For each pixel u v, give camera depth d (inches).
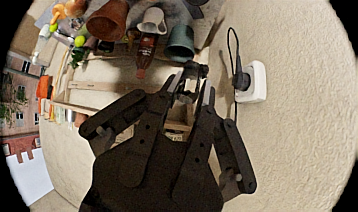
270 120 5.13
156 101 2.86
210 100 3.53
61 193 15.20
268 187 3.69
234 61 10.35
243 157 2.24
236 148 2.37
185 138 18.68
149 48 15.28
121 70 19.82
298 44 2.54
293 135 3.21
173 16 11.30
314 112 2.09
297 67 3.01
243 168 2.05
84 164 18.16
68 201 15.43
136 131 2.04
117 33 10.41
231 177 2.08
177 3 8.86
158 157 2.02
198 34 14.85
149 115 2.33
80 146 18.28
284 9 2.42
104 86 18.06
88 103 18.92
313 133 2.00
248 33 7.23
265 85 5.71
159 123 2.26
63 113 14.44
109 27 9.81
